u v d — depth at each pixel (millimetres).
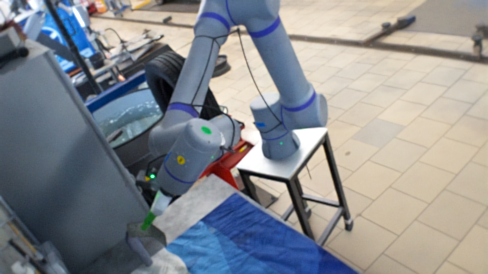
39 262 1291
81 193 1504
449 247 2049
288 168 1853
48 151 1396
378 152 2849
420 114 3035
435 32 4002
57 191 1451
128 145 2866
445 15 4242
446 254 2023
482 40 3527
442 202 2302
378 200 2487
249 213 1464
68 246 1531
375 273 2086
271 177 1880
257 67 4873
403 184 2522
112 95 2606
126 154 2889
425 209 2306
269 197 2835
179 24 8018
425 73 3473
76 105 1407
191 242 1446
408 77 3515
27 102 1315
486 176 2330
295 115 1738
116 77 4491
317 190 2745
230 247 1360
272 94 1885
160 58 2297
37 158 1381
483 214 2127
